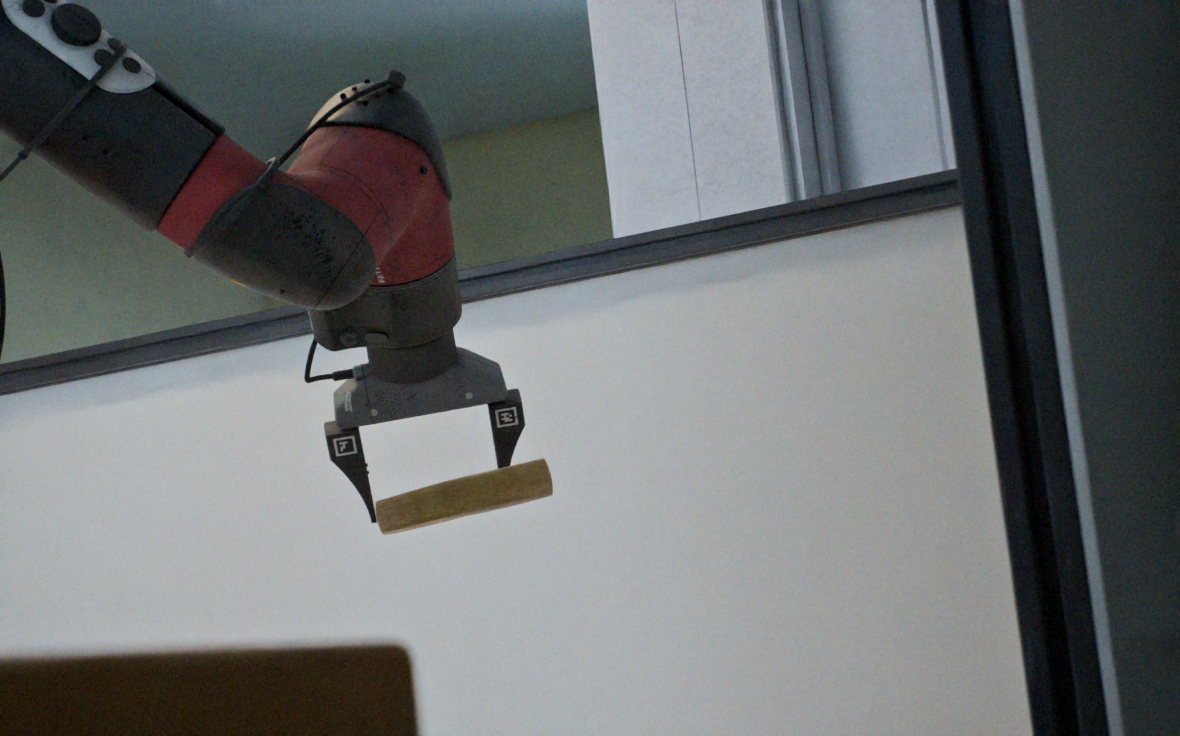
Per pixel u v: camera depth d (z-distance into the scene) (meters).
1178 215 1.165
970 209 0.996
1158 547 1.040
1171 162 1.169
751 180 2.624
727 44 2.647
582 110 7.639
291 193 1.601
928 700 2.350
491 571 2.567
